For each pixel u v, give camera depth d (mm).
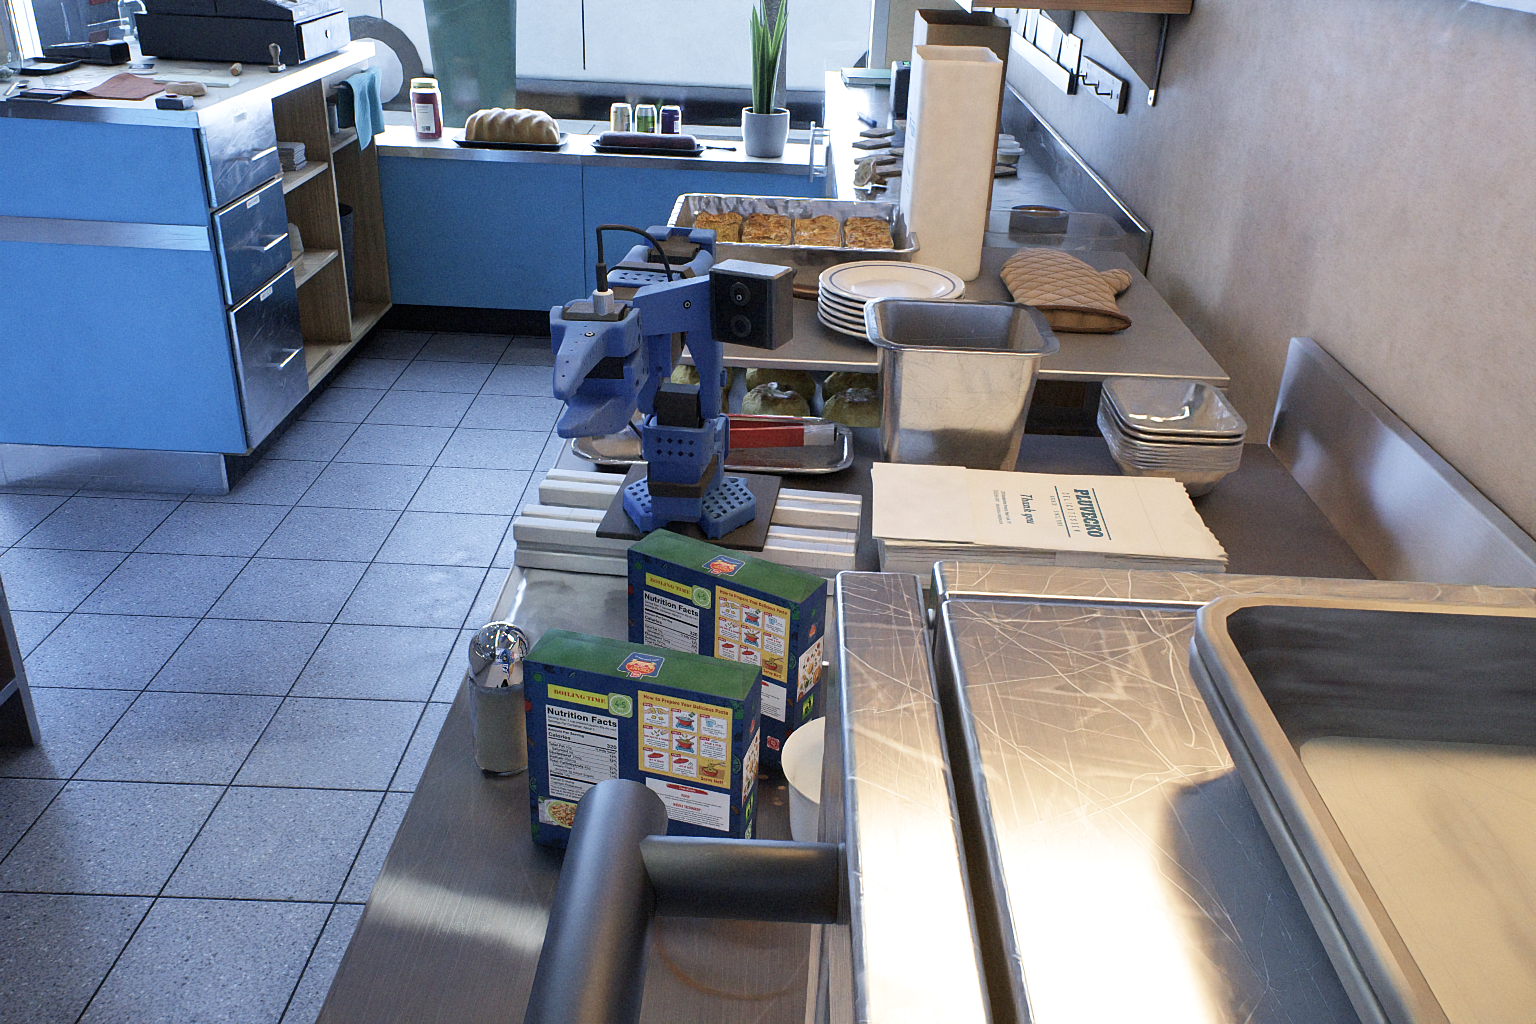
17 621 2689
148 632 2667
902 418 1213
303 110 3648
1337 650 281
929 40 2068
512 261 4278
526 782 836
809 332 1488
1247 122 1564
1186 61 1820
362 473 3386
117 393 3131
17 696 2269
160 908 1981
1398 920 228
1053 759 281
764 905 282
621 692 719
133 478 3222
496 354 4240
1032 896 243
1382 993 186
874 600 345
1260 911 242
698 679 716
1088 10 1808
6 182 2918
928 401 1202
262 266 3210
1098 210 2231
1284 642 281
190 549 2987
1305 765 267
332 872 2060
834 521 1118
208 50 3444
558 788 761
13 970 1868
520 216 4212
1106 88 2226
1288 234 1419
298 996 1838
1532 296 957
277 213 3291
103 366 3102
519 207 4200
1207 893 246
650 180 4151
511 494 3307
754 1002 681
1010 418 1209
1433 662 281
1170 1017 219
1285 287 1420
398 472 3400
